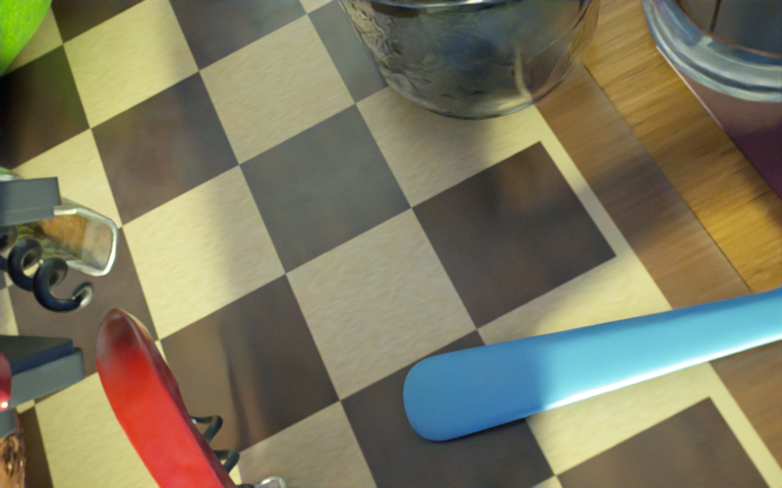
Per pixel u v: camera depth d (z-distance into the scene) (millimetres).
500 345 209
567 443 202
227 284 241
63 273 147
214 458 173
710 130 227
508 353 207
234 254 245
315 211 244
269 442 219
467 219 232
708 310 197
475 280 224
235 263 243
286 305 234
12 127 286
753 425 194
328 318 229
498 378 205
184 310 241
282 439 218
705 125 228
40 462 232
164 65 281
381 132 250
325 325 229
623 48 244
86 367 241
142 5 295
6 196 122
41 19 285
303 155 254
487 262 226
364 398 218
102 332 177
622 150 230
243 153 259
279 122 261
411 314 224
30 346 132
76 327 247
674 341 196
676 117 231
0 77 297
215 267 244
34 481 230
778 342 200
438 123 247
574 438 202
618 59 242
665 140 229
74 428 233
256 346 231
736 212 216
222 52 278
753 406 195
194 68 278
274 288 237
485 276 224
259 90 268
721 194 219
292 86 265
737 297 197
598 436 201
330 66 265
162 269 248
